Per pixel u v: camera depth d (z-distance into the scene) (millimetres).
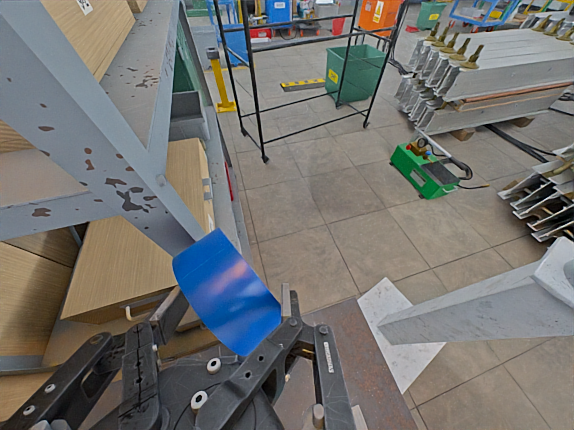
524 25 2849
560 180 1141
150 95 230
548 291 345
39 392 84
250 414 79
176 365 97
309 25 3994
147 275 474
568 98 2510
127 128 143
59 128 107
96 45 261
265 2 3898
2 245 446
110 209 162
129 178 142
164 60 308
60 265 559
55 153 116
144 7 519
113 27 322
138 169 144
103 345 105
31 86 92
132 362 92
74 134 111
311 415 84
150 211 173
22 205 138
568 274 331
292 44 1155
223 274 146
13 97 93
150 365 91
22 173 152
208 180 671
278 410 236
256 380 85
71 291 450
